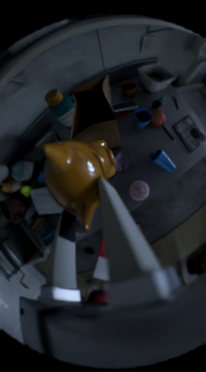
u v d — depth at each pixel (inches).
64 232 3.40
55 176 3.00
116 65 10.36
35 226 20.36
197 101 20.08
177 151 17.35
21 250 31.78
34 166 17.38
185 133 16.14
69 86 11.25
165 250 61.64
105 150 5.96
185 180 52.35
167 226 58.03
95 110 12.38
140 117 15.59
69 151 3.01
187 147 16.84
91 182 3.38
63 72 7.72
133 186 16.76
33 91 7.73
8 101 5.85
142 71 11.50
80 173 3.13
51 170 3.00
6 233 29.22
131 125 16.99
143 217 57.52
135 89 13.88
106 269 28.44
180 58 8.40
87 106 10.80
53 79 8.00
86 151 3.38
